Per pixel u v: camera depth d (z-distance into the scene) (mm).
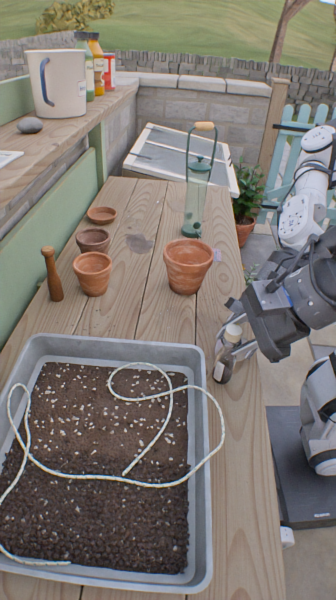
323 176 673
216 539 408
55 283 720
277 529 419
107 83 979
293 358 1771
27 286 797
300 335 449
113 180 1354
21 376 517
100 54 852
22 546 355
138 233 1022
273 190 2613
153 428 493
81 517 388
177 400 534
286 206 639
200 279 766
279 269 592
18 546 358
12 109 635
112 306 754
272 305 394
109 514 394
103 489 420
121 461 452
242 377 619
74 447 462
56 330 687
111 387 547
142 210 1149
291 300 429
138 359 580
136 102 2289
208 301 786
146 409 517
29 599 337
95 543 367
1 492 406
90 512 397
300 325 450
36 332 680
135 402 526
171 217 1119
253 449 511
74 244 953
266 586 364
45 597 342
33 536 370
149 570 351
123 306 756
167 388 550
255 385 606
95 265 790
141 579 340
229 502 447
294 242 596
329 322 423
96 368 575
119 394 536
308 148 689
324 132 678
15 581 352
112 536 374
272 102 2194
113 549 364
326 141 663
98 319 719
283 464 1154
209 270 887
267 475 479
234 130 2349
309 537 1096
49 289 733
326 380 851
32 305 743
